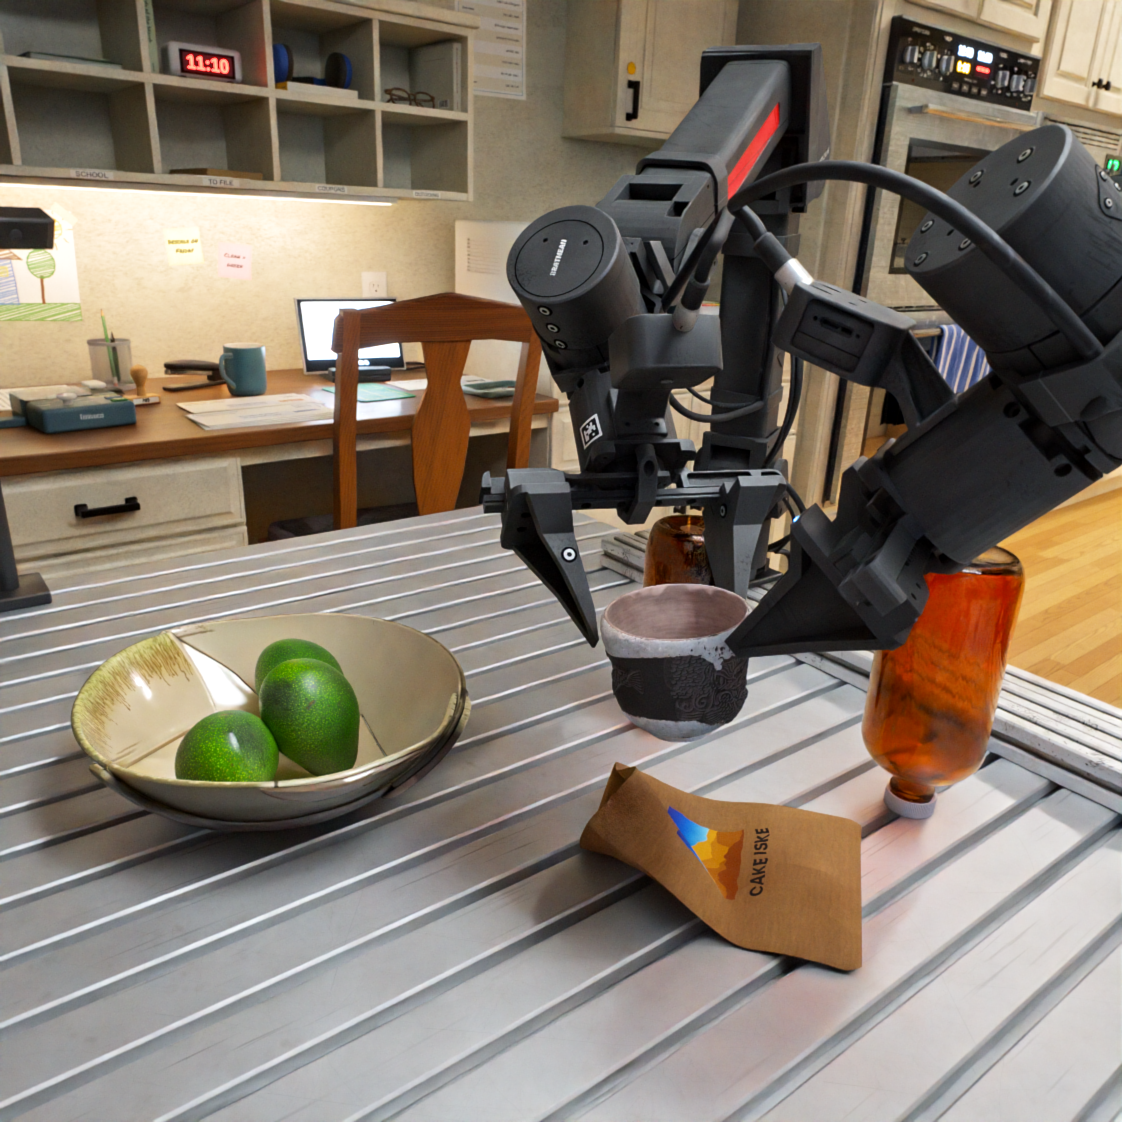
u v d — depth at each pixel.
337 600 0.871
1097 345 0.289
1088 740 0.621
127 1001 0.423
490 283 2.199
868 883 0.520
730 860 0.529
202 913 0.478
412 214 2.300
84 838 0.530
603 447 0.469
